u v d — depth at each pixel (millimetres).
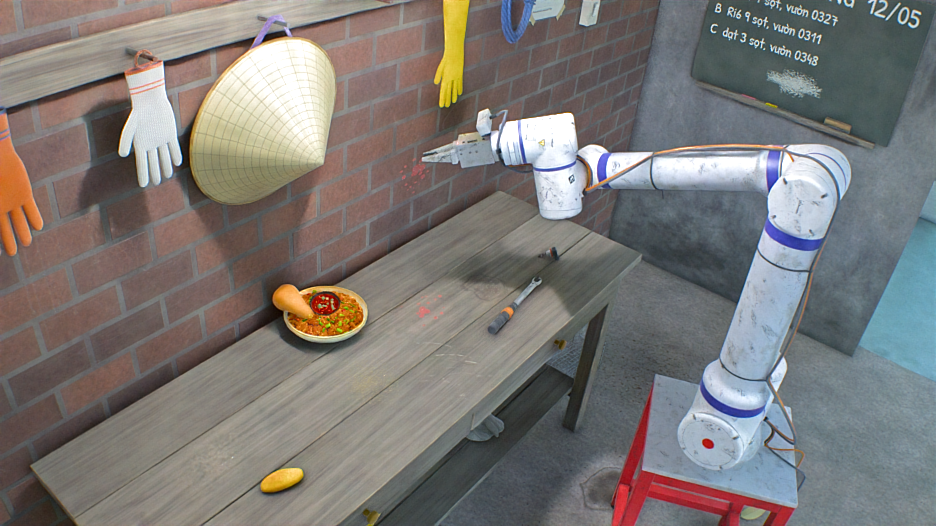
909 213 2797
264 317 1853
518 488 2437
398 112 1956
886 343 3317
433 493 2144
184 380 1628
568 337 2106
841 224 3004
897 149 2730
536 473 2500
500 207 2439
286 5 1467
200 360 1720
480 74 2200
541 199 1676
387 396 1659
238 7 1371
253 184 1511
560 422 2716
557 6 2398
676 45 3146
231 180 1483
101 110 1240
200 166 1435
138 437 1471
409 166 2102
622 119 3294
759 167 1455
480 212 2398
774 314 1412
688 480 1776
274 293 1756
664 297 3464
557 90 2655
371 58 1777
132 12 1207
